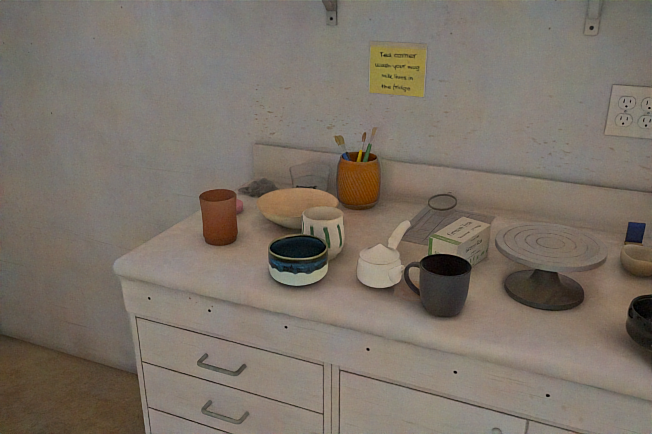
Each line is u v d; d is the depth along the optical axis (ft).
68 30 6.558
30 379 7.963
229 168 6.352
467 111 5.190
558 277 4.002
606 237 4.862
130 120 6.646
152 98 6.431
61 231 7.678
